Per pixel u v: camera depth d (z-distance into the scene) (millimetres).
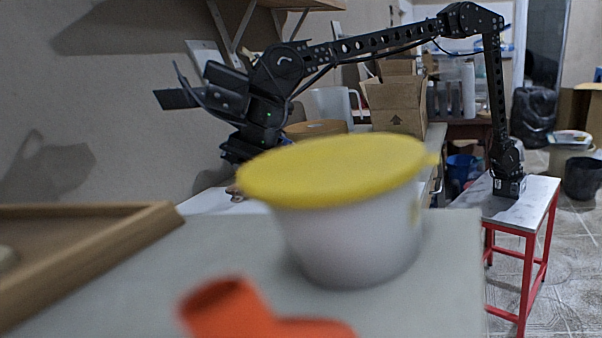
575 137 2142
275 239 269
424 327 180
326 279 201
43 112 401
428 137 955
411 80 1038
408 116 863
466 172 2096
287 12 944
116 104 484
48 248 241
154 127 541
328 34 1214
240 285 121
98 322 190
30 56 391
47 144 404
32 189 390
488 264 1462
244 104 472
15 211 282
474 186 1048
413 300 200
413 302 198
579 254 1531
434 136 964
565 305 1234
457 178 2125
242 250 256
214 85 436
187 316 108
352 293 207
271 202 155
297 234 178
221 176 683
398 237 204
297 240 183
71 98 430
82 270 220
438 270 226
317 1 766
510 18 3061
